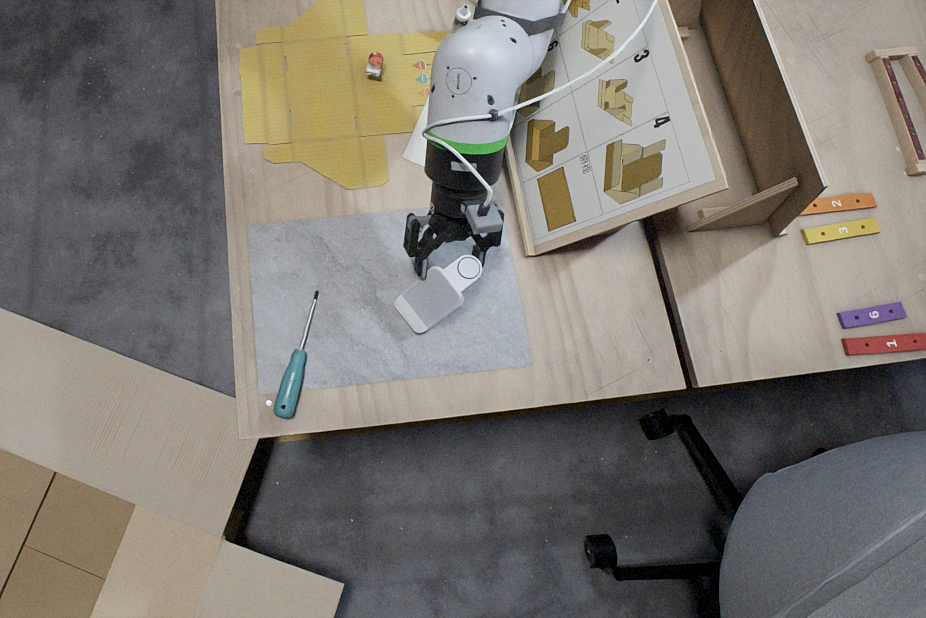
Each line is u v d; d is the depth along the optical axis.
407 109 1.045
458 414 0.890
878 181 1.009
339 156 1.017
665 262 0.964
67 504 1.566
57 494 1.573
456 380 0.906
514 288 0.948
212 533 1.257
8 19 2.040
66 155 1.884
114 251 1.788
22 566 1.519
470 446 1.623
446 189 0.771
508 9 0.739
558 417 1.647
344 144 1.024
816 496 0.962
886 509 0.817
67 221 1.817
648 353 0.919
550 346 0.922
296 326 0.928
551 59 0.949
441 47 0.690
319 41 1.087
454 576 1.524
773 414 1.649
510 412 1.650
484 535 1.554
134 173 1.866
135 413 1.355
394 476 1.599
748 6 0.811
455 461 1.611
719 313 0.938
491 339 0.923
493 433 1.634
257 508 1.573
